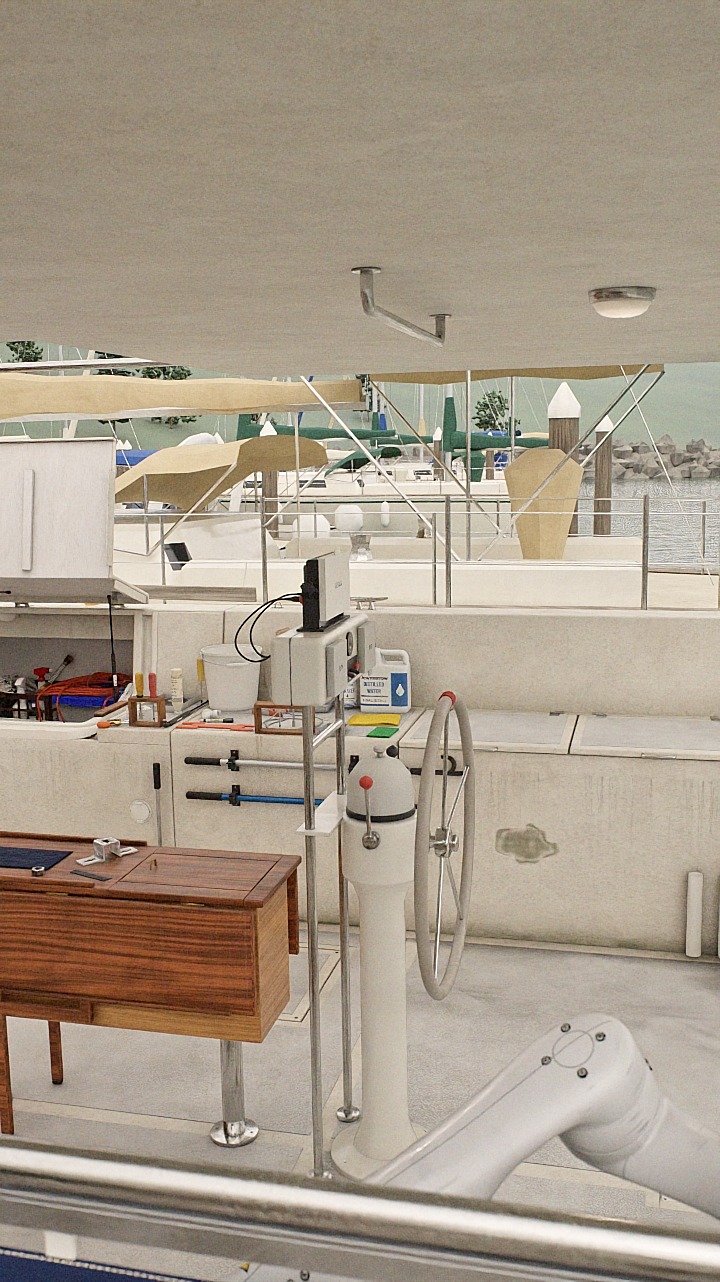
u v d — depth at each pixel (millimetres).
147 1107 3341
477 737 4443
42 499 5029
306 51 998
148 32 946
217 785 4638
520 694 4905
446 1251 610
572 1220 595
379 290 2480
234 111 1168
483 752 4357
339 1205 618
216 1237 639
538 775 4321
